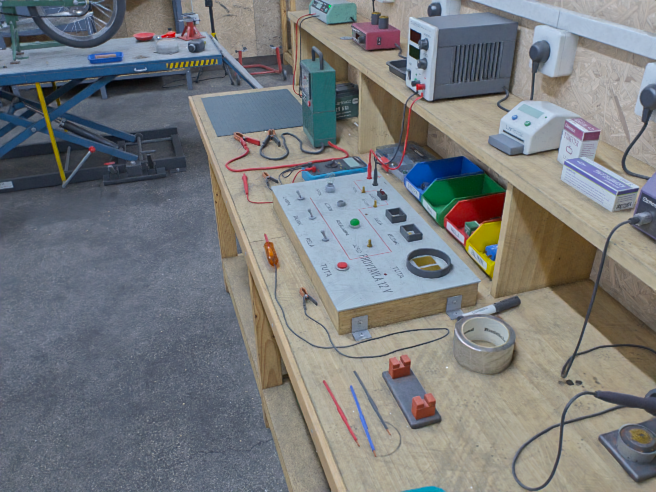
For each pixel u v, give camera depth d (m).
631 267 0.779
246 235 1.391
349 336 1.076
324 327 1.094
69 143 4.143
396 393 0.939
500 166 1.036
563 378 0.978
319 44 2.329
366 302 1.063
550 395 0.946
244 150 1.823
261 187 1.602
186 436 2.018
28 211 3.423
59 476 1.891
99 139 3.905
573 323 1.097
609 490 0.799
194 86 5.449
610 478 0.815
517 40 1.312
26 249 3.067
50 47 3.774
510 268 1.134
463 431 0.888
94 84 3.519
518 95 1.344
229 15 5.678
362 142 1.764
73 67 3.365
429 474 0.825
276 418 1.836
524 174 0.994
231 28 5.743
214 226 3.240
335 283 1.114
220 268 2.888
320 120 1.778
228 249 2.603
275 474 1.884
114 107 4.978
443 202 1.487
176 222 3.284
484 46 1.278
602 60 1.082
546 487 0.805
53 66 3.383
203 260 2.952
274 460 1.929
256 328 1.807
